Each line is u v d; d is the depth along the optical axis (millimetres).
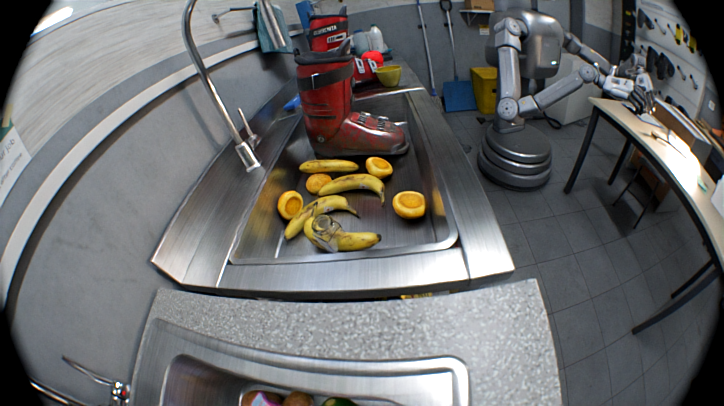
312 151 800
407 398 147
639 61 306
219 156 508
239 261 357
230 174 549
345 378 171
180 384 195
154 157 333
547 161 1182
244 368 188
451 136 458
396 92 714
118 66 198
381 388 159
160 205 348
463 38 1834
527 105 739
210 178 473
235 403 274
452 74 2179
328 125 594
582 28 1235
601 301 688
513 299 182
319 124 593
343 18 625
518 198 1307
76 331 106
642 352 353
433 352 173
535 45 715
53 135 92
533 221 1162
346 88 526
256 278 323
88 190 180
